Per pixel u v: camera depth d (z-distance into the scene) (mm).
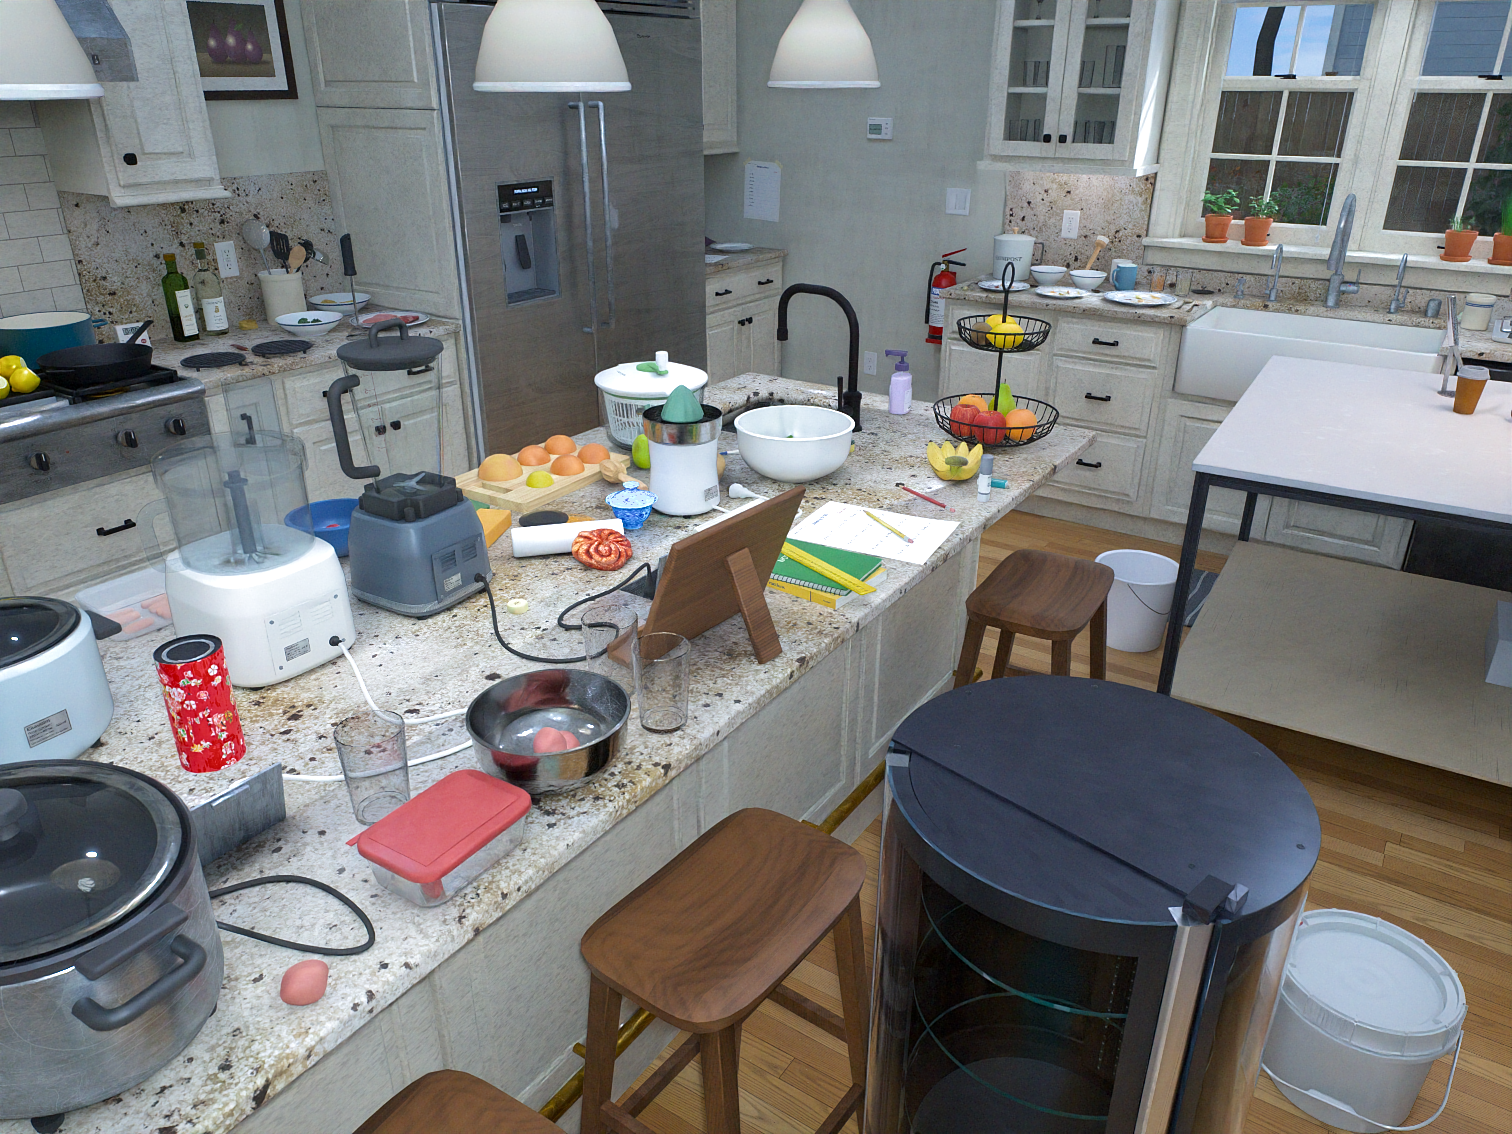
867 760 2659
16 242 3194
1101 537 4451
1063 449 2555
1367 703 2841
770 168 5414
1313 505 3958
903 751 1320
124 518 3027
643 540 2046
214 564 1539
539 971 1725
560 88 1542
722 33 5124
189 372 3189
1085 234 4658
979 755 1301
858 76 2164
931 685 2917
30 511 2826
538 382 4158
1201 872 1110
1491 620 3125
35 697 1287
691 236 4729
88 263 3361
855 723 2544
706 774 2018
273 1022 1003
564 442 2448
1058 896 1080
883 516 2158
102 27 2746
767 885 1591
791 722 2266
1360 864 2605
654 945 1475
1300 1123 1959
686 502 2131
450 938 1109
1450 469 2562
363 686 1540
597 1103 1613
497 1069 1696
